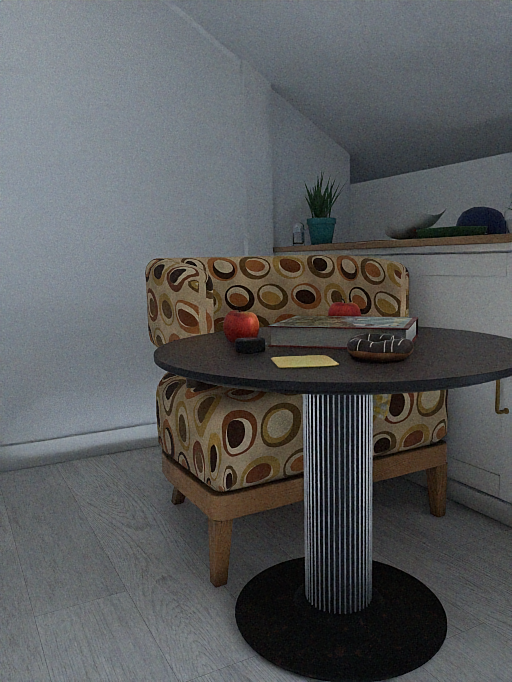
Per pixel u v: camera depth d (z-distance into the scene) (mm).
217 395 1293
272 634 1098
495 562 1371
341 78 2103
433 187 2169
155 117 2171
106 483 1920
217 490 1281
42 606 1238
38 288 2045
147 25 2121
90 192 2091
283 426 1307
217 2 2021
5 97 1933
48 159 2015
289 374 841
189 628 1152
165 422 1461
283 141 2428
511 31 1570
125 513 1687
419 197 2236
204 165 2280
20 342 2037
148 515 1670
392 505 1698
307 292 1900
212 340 1217
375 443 1443
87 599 1260
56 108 2009
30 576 1359
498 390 1456
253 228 2374
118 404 2223
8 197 1969
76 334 2122
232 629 1146
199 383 1384
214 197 2313
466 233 1639
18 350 2036
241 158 2349
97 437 2187
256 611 1171
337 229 2601
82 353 2140
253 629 1118
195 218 2286
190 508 1711
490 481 1548
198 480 1353
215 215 2323
